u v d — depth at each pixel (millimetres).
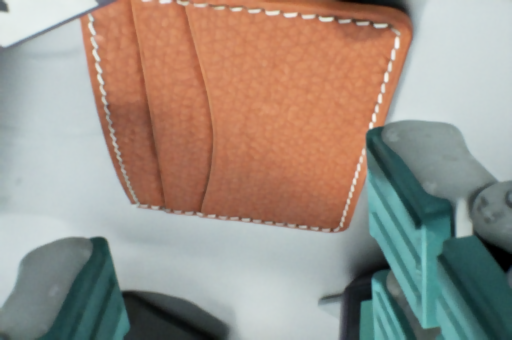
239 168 193
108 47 154
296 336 328
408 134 91
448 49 150
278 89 162
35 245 273
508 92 159
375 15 138
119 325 106
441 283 71
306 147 181
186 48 153
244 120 173
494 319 59
